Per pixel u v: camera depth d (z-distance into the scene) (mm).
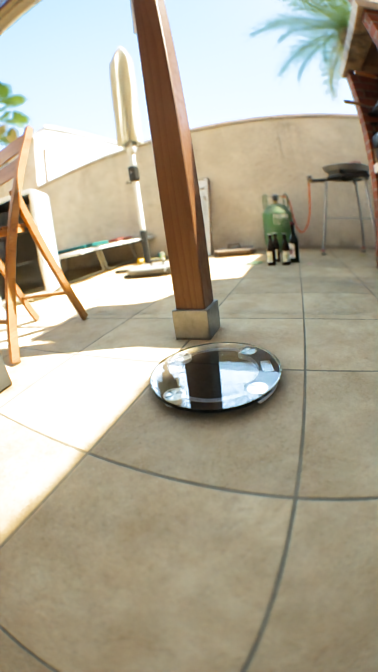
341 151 2115
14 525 256
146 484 342
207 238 2806
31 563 202
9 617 114
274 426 419
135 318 1090
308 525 236
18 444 430
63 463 387
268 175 2538
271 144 2380
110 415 509
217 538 247
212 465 363
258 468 342
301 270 1584
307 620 120
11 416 520
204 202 2771
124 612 157
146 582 196
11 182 3873
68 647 99
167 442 423
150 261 2180
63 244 3895
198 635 129
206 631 133
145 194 3129
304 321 820
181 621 147
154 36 474
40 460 392
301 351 643
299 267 1684
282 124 2234
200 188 2868
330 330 727
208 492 317
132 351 790
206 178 2727
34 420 505
